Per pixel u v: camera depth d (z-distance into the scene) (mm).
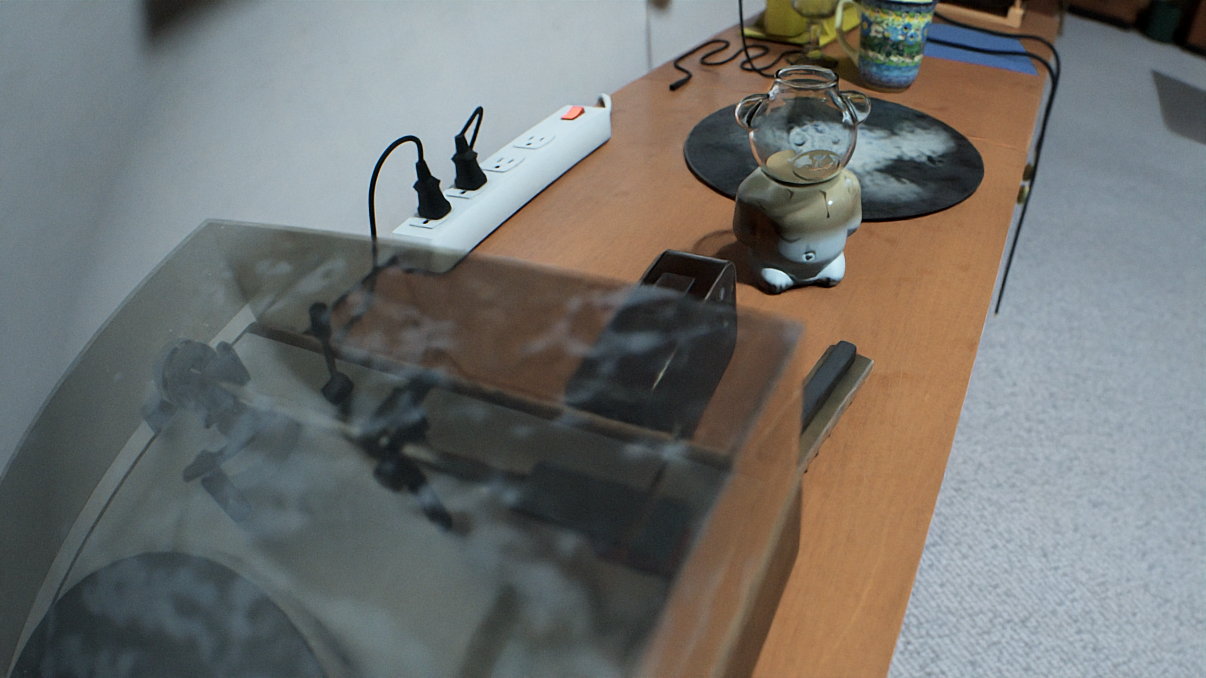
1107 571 1305
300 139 355
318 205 401
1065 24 4127
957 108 723
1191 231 2266
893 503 365
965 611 1215
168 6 173
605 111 561
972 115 715
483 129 557
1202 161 2769
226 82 262
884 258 503
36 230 144
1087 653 1191
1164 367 1726
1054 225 2106
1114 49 3881
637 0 701
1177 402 1646
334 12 324
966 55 871
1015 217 2099
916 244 521
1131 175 2488
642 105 646
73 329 207
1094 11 4295
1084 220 2164
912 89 746
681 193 533
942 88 762
